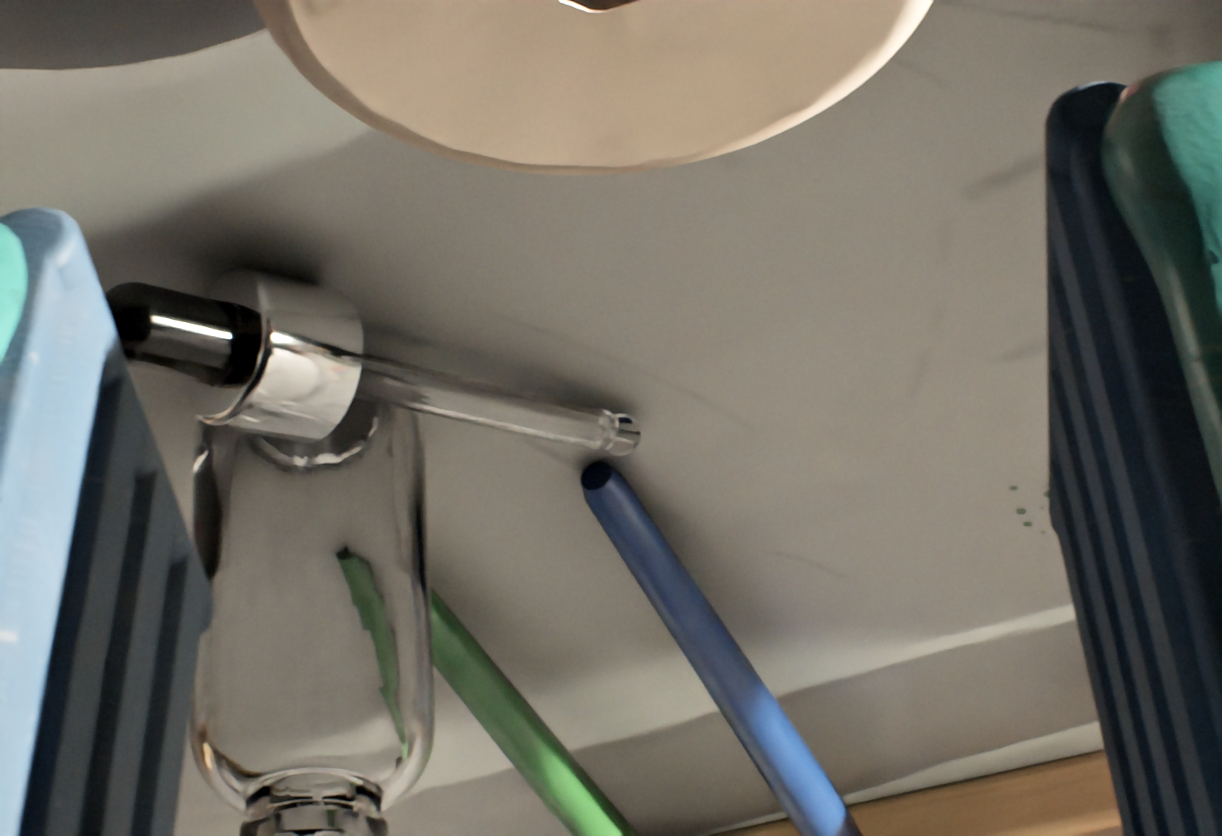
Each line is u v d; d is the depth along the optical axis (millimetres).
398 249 343
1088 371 96
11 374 96
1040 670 466
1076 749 498
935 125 328
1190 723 81
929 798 505
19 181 324
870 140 329
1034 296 362
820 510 410
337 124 319
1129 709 96
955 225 347
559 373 371
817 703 471
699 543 417
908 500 410
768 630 445
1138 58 319
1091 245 96
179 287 346
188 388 340
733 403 381
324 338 334
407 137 161
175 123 317
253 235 338
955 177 337
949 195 341
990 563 430
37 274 100
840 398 382
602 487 389
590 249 346
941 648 456
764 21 154
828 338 368
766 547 420
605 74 157
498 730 439
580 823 465
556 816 465
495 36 153
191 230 336
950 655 458
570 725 472
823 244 348
